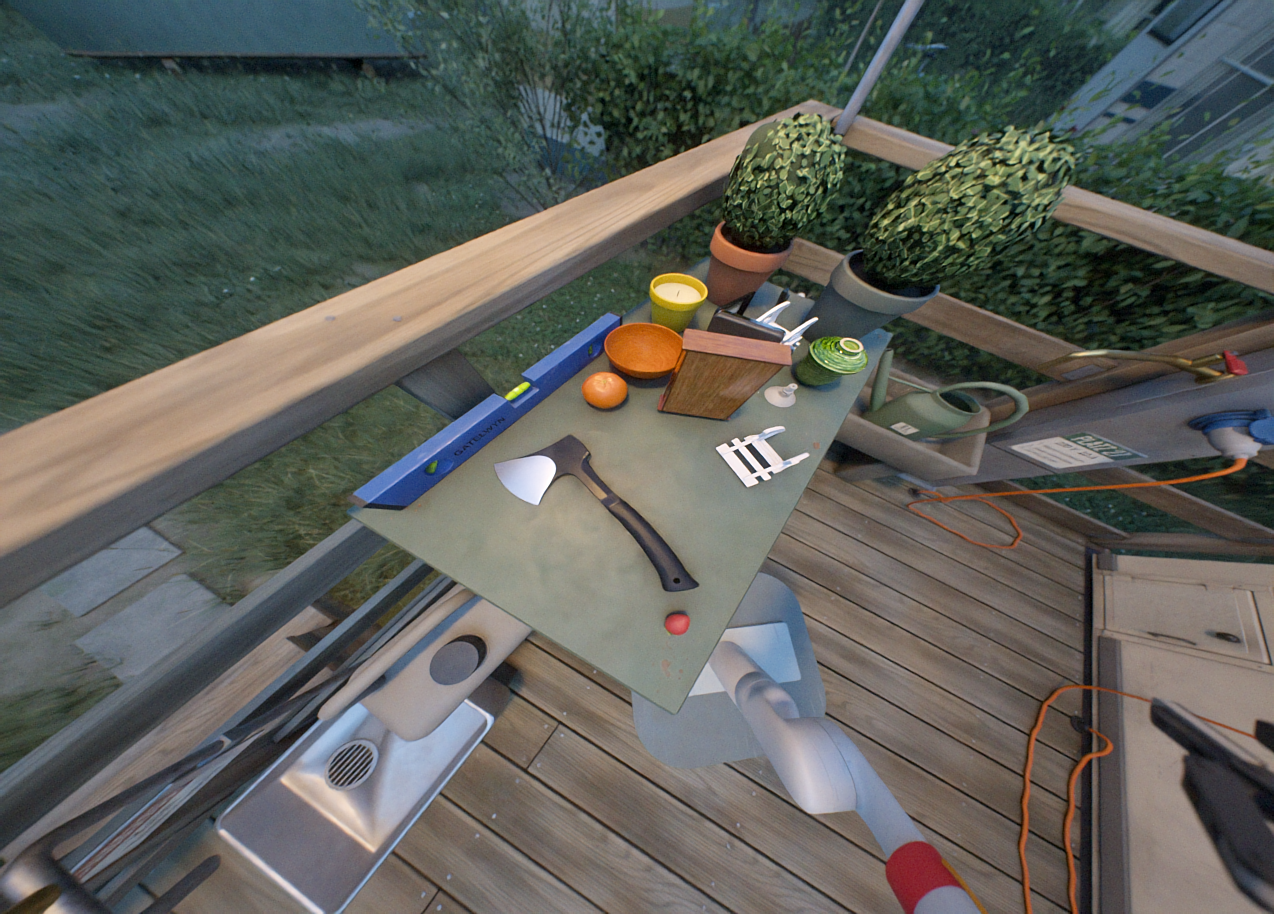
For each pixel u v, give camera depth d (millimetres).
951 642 970
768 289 543
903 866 252
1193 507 897
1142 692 878
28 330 1560
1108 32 4007
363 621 545
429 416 1637
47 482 145
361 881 490
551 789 717
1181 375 630
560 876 655
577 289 2254
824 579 1015
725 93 1551
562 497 325
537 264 263
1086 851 776
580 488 332
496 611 478
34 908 241
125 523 159
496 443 345
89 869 336
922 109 1202
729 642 631
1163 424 643
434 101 3598
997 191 254
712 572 308
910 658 935
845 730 832
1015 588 1079
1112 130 2450
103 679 1031
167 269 1858
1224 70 1918
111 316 1668
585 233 293
